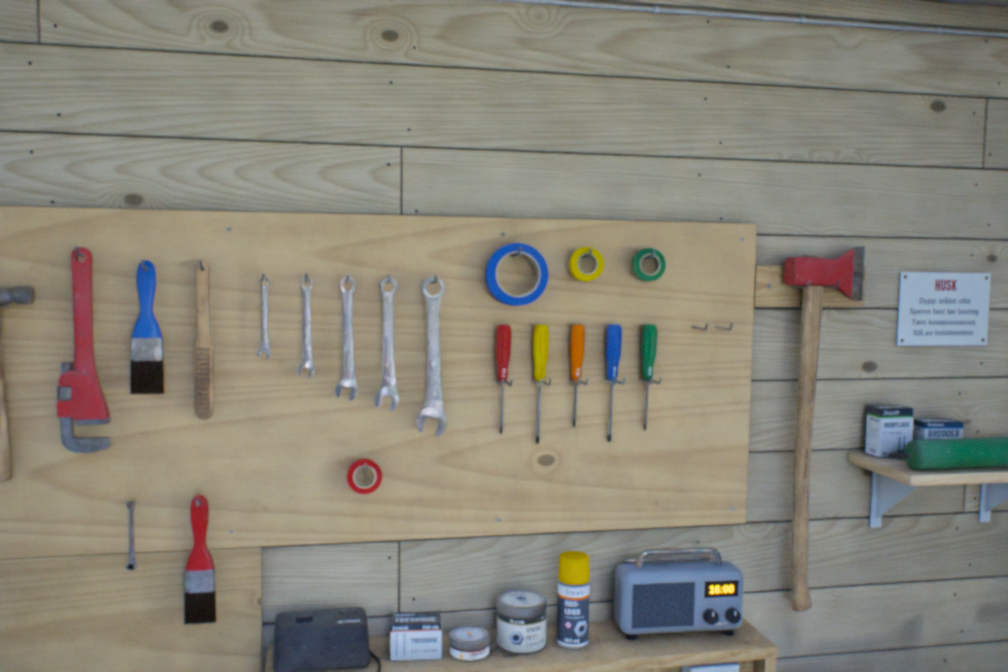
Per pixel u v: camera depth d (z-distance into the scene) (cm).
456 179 163.4
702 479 174.6
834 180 178.3
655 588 165.0
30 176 149.3
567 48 165.5
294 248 155.8
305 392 158.1
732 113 173.0
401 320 160.5
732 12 171.3
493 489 166.4
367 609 166.5
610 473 170.7
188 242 152.2
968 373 188.0
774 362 178.9
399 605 167.9
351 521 161.6
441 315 161.8
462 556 169.3
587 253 162.5
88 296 146.2
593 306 167.4
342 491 160.8
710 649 163.3
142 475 153.8
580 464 169.4
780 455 180.8
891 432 178.1
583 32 165.9
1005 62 183.8
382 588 166.8
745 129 173.8
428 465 163.6
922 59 180.1
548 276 160.7
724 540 179.9
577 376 165.3
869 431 180.8
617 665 158.7
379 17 158.4
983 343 187.5
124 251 150.3
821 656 186.6
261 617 159.9
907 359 184.8
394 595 167.3
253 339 155.6
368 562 165.9
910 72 179.8
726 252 171.8
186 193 154.4
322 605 164.8
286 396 157.5
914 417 186.2
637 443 171.3
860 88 177.9
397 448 162.2
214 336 154.3
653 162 170.6
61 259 148.5
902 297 182.8
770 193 175.9
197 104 153.6
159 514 154.9
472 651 156.8
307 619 157.0
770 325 178.1
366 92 159.0
